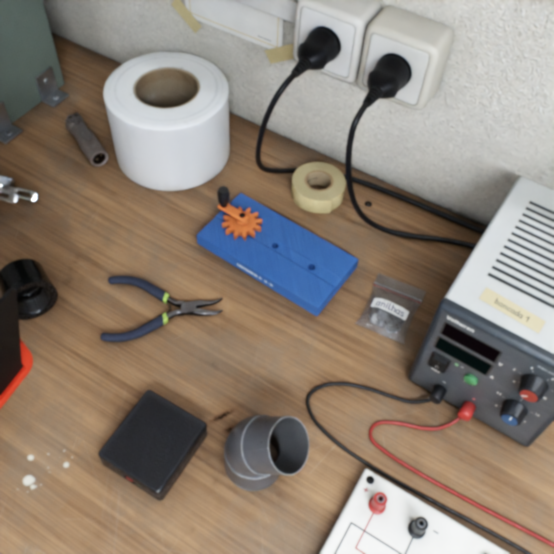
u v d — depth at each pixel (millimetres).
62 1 982
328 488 620
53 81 938
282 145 905
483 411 646
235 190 850
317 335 722
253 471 573
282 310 740
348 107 823
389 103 784
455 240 806
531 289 587
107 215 814
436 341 612
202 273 767
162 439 616
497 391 610
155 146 782
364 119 823
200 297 746
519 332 559
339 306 747
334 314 740
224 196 758
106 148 887
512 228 630
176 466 602
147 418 628
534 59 650
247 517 601
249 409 666
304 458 575
